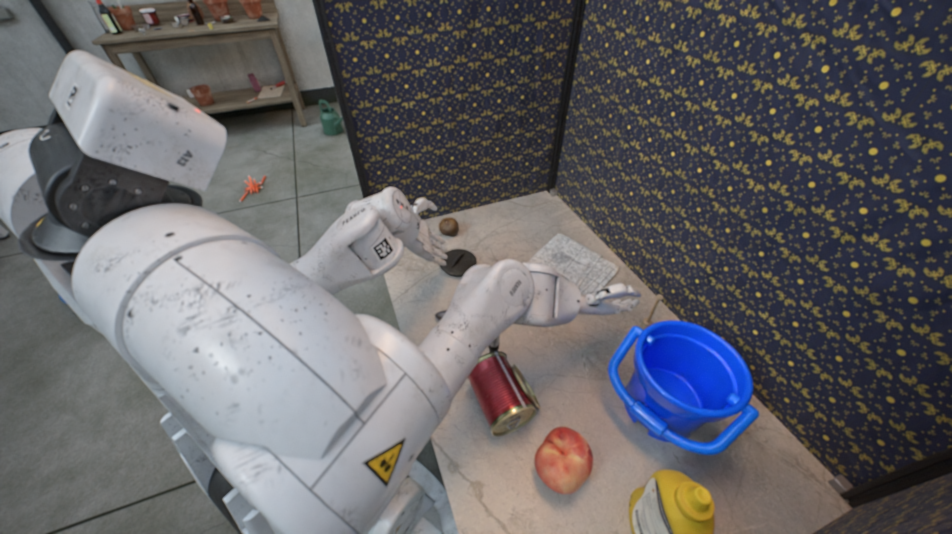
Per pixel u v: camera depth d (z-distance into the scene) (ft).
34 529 4.040
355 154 2.929
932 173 1.355
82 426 4.851
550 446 1.883
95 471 4.454
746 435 2.126
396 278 3.084
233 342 0.573
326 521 0.554
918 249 1.441
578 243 3.300
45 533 4.014
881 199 1.505
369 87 2.693
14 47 9.495
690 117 2.220
